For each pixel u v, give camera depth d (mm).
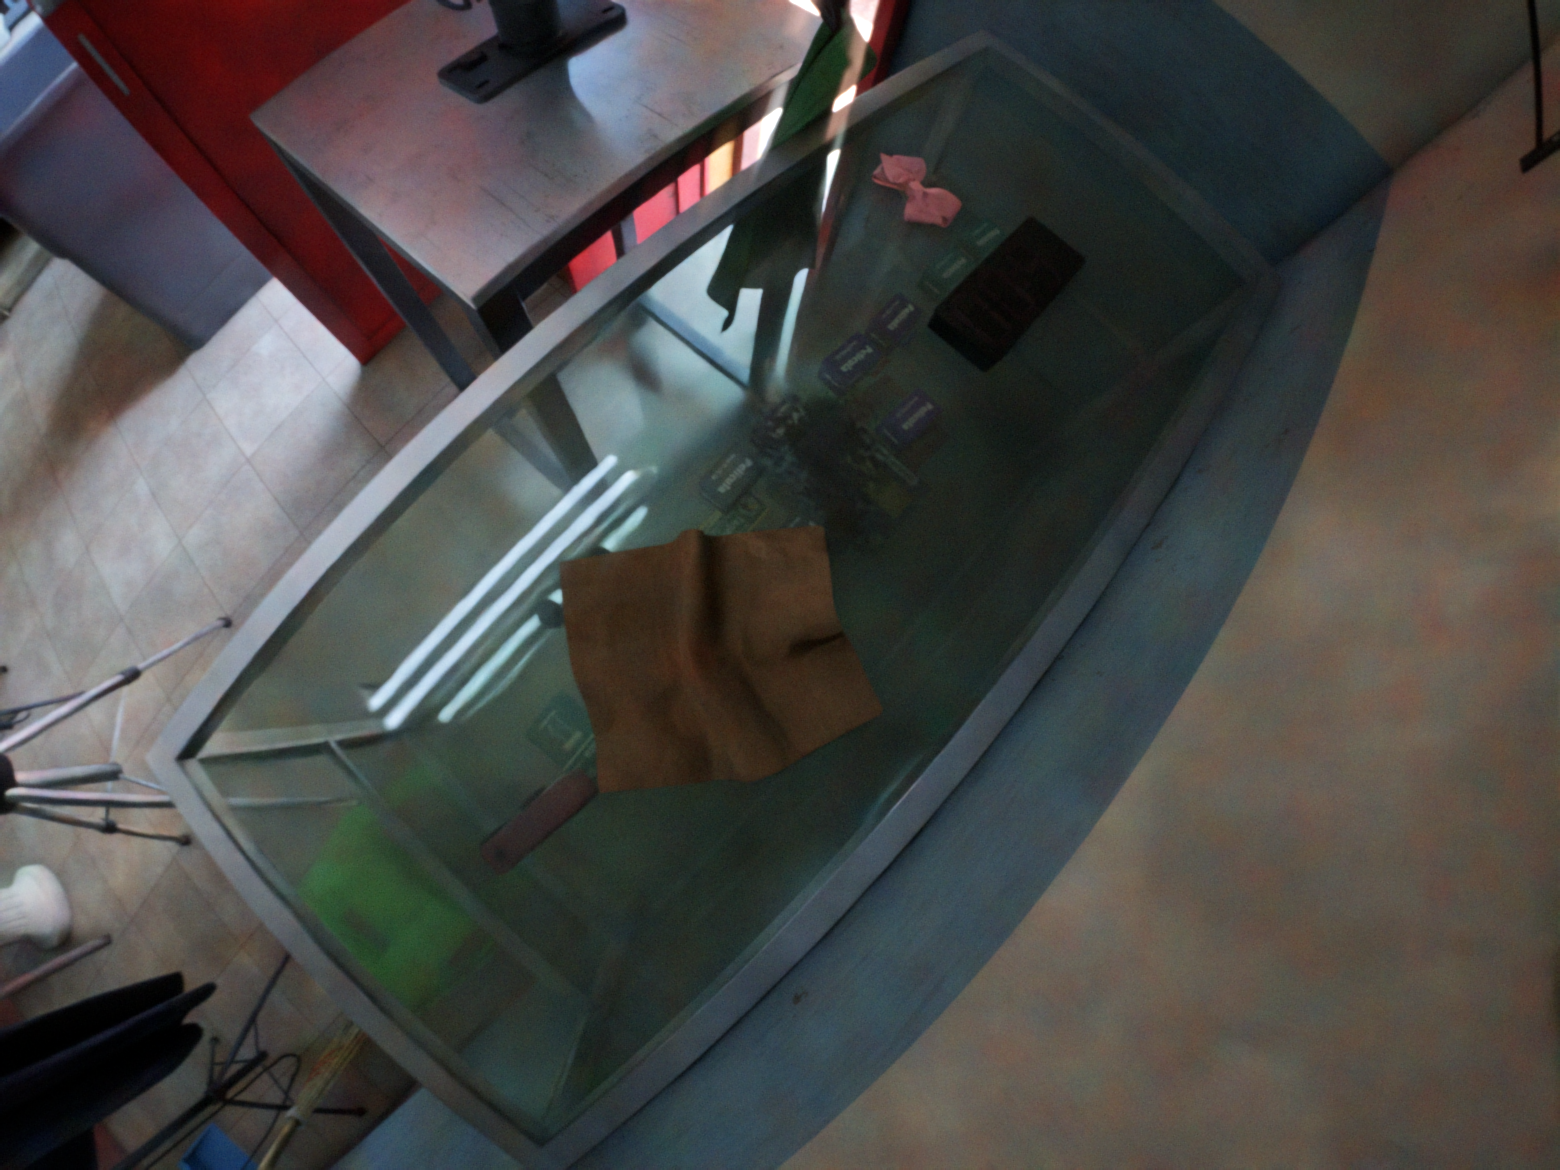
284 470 1324
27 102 687
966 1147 156
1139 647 327
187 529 1276
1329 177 442
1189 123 526
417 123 430
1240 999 125
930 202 449
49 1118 113
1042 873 251
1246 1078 104
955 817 365
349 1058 957
